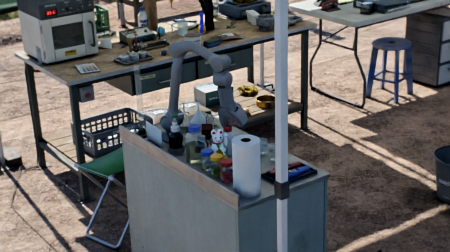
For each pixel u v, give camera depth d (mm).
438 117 5944
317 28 8371
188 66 4983
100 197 4895
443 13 6431
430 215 4565
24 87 6879
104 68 4694
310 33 8201
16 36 8218
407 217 4550
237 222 3105
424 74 6577
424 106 6163
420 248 4237
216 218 3233
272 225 3224
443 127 5762
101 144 4950
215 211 3226
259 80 6869
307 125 5795
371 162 5247
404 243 4287
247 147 3051
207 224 3308
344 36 8051
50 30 4703
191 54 4935
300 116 5776
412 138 5595
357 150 5432
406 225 4464
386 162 5239
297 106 5682
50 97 6623
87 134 4943
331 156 5352
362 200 4755
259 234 3195
